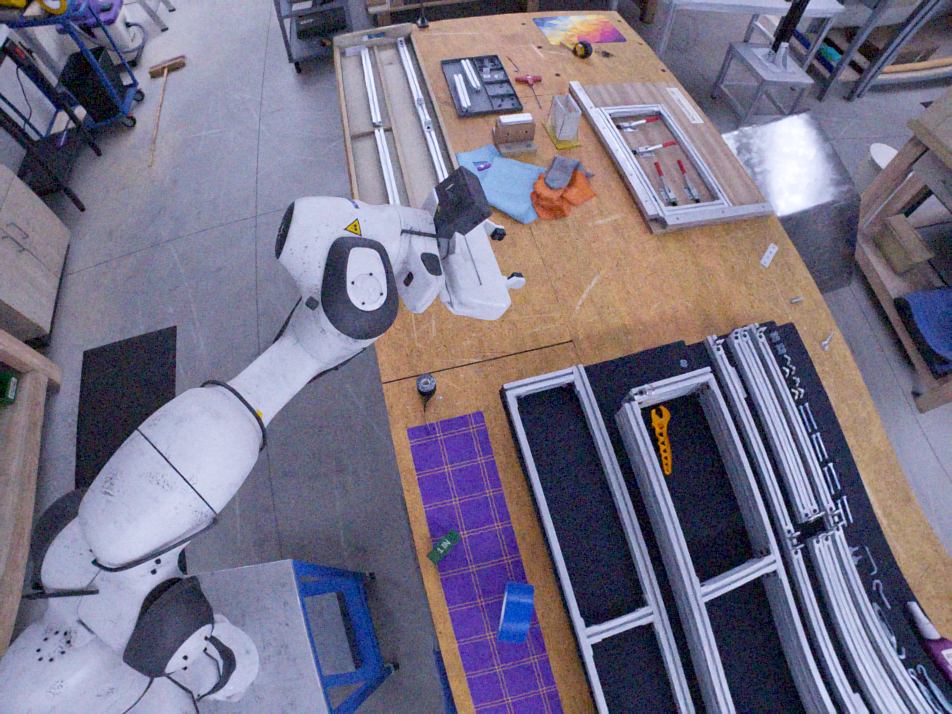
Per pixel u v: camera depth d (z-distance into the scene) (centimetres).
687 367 109.8
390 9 298.8
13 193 194.7
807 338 121.5
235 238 246.9
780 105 288.7
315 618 141.7
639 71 172.1
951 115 160.5
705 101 304.1
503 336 121.1
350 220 55.4
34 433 181.1
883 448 106.9
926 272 220.4
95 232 252.7
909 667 80.5
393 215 58.9
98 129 299.5
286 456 197.4
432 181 141.6
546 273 129.1
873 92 333.4
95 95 264.8
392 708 154.4
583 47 169.5
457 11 350.2
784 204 169.5
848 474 101.9
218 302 229.7
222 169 270.8
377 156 146.4
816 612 83.8
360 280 52.9
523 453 99.8
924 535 96.4
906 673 78.1
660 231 134.3
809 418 106.3
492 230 73.7
